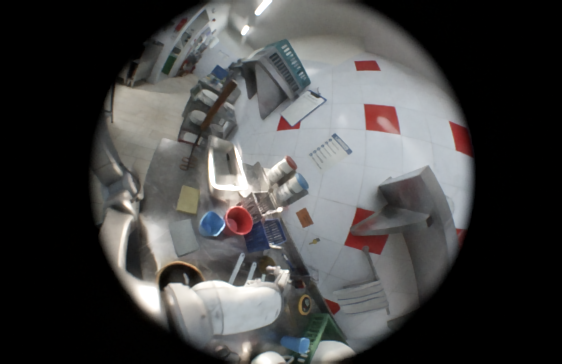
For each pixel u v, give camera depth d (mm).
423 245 96
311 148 561
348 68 458
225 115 934
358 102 425
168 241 155
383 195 325
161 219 169
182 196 254
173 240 162
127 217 56
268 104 743
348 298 225
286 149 656
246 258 316
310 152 558
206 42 1243
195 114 849
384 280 205
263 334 103
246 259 313
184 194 264
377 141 364
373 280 217
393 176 307
